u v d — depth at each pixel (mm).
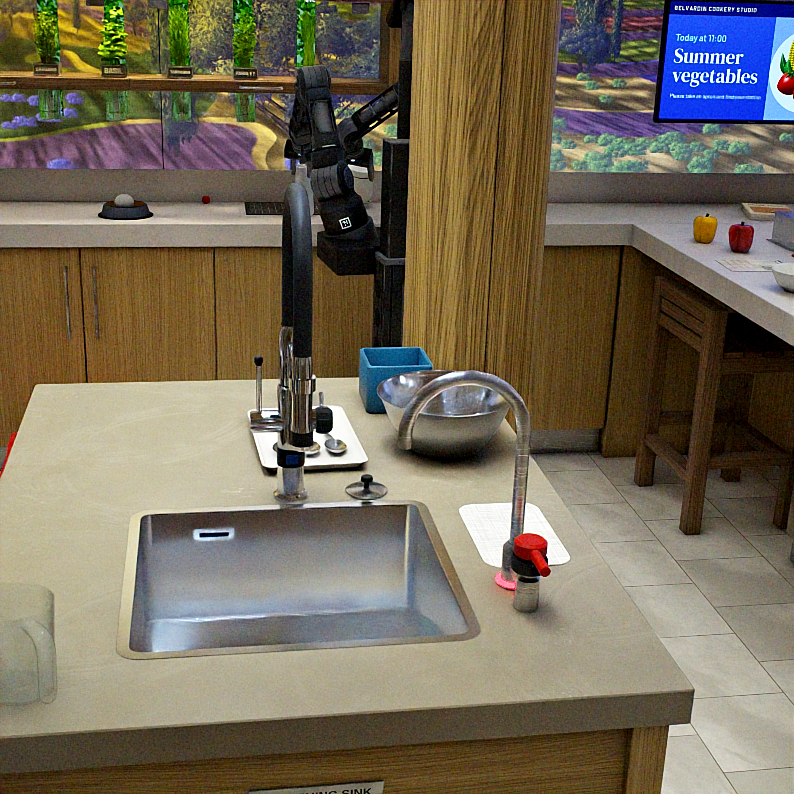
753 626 3442
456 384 1625
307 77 3555
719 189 4768
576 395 4524
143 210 4130
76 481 2047
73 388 2498
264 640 1953
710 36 4285
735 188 4777
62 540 1835
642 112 4615
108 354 4177
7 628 1587
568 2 4430
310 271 1673
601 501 4241
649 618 3467
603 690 1493
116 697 1444
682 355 4541
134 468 2108
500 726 1471
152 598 1981
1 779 1420
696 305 3853
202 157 4401
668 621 3454
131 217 4097
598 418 4572
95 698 1441
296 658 1540
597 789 1571
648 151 4671
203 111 4347
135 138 4340
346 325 4284
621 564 3784
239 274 4158
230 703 1440
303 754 1478
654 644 1601
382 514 1999
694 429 3899
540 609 1680
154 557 1958
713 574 3740
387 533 2013
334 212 3563
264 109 4380
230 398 2470
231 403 2442
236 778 1474
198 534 1956
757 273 3624
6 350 4114
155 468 2111
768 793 2729
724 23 4278
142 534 1928
